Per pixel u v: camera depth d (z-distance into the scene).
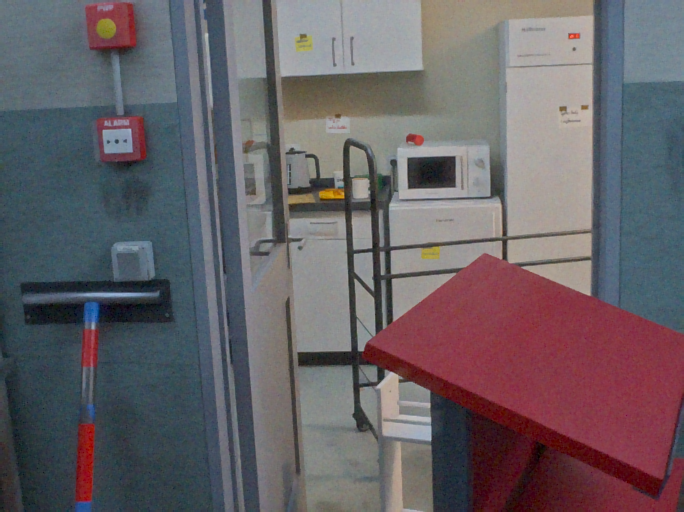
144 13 1.837
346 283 4.595
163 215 1.925
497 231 4.420
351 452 3.692
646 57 1.751
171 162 1.898
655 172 1.797
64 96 1.892
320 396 4.327
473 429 1.281
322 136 5.012
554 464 1.578
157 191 1.915
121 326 1.991
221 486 2.050
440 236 4.455
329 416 4.078
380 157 5.003
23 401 2.057
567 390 1.216
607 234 1.833
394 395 2.786
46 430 2.067
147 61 1.857
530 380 1.213
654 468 1.078
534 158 4.359
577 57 4.241
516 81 4.290
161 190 1.914
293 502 2.805
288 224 2.852
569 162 4.345
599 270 1.915
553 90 4.280
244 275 2.118
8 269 1.990
